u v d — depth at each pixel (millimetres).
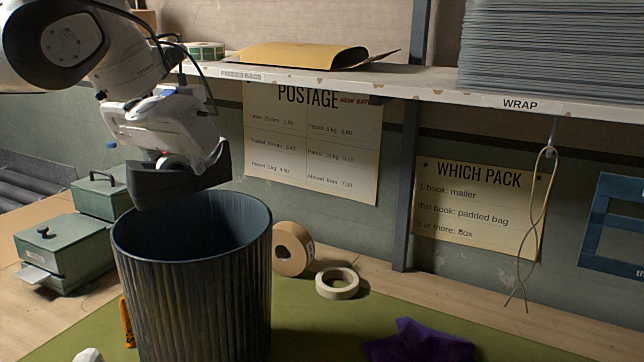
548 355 880
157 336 676
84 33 479
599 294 982
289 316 980
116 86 556
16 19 433
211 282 637
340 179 1198
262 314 742
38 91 484
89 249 1064
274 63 888
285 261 1102
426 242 1141
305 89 1157
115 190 1112
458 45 949
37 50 442
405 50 1005
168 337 669
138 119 600
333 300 1033
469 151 1013
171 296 635
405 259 1142
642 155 859
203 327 664
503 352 887
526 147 953
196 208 849
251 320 715
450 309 1010
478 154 1006
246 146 1313
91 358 799
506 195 1004
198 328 663
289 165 1261
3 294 1044
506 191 1001
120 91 560
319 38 1094
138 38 557
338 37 1070
